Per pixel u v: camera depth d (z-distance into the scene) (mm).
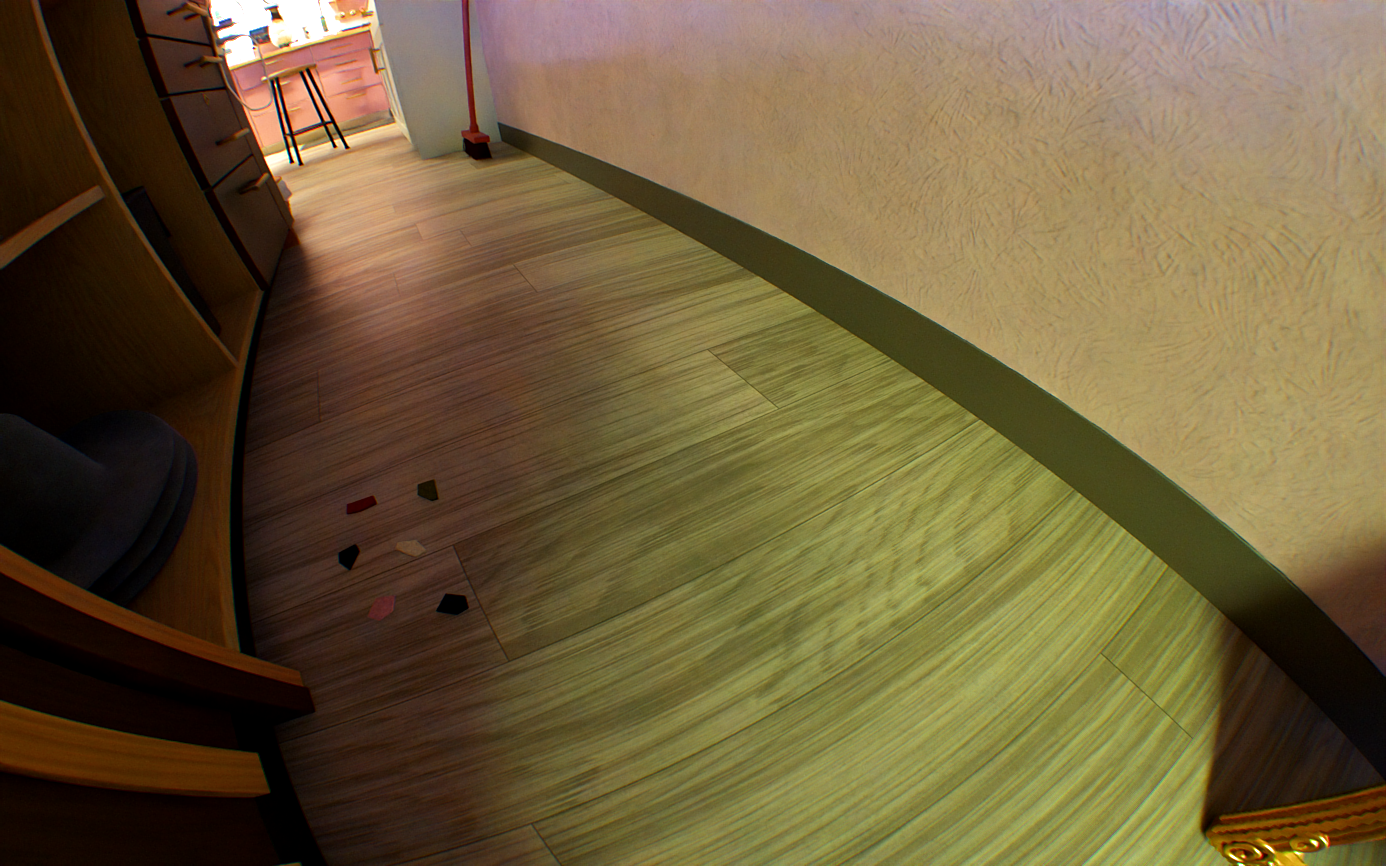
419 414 598
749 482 518
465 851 239
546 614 408
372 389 636
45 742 73
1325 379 223
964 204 451
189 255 589
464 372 658
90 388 398
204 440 435
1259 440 289
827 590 425
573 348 692
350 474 523
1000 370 517
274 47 2446
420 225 1098
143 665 172
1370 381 189
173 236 550
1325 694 230
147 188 470
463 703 339
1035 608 393
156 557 312
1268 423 278
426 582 426
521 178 1332
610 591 427
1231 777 219
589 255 908
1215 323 293
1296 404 251
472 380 645
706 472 529
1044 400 483
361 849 222
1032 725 309
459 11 1289
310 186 1627
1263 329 258
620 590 428
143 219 410
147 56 332
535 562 448
